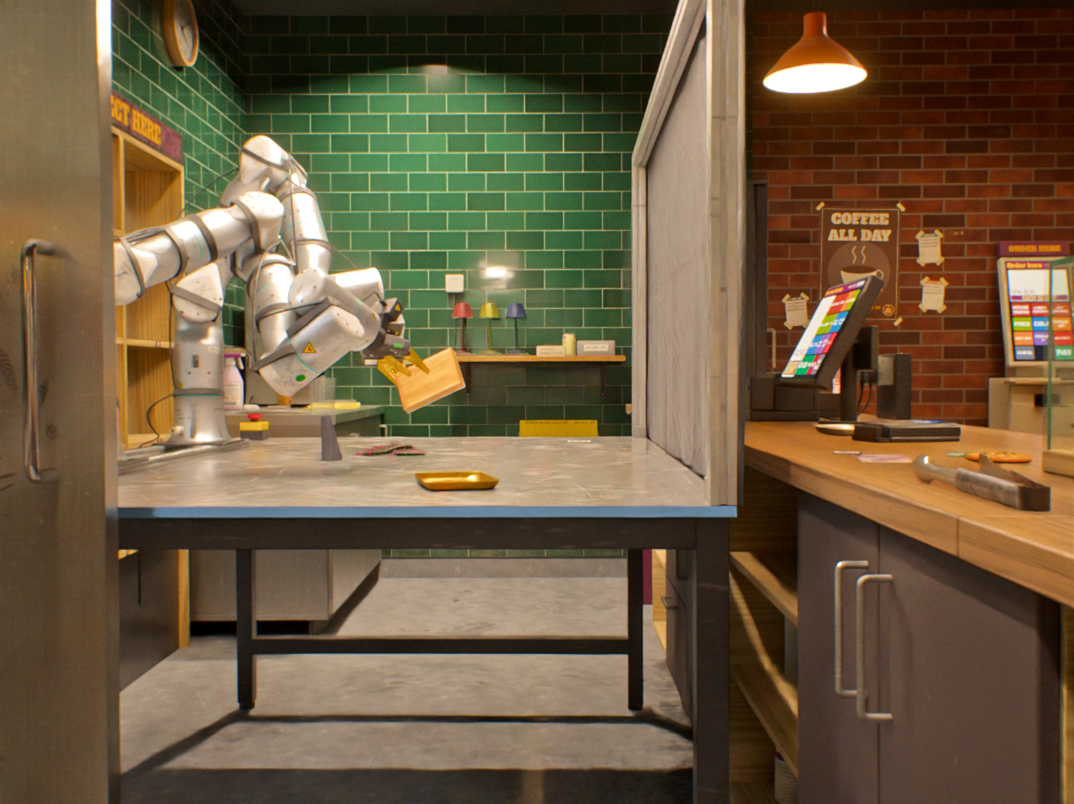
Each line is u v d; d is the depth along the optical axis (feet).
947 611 3.448
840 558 4.679
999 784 3.070
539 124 17.933
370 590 17.115
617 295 18.003
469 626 14.623
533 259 17.993
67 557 4.677
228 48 16.980
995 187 17.929
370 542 5.255
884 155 17.923
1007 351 17.055
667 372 8.812
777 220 17.958
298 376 7.005
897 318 17.991
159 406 13.466
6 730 4.696
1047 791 2.840
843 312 8.452
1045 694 2.833
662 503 5.267
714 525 5.213
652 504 5.227
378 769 9.334
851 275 17.975
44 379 4.656
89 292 4.647
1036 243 17.353
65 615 4.684
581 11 17.743
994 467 4.073
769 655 8.096
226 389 15.507
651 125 9.080
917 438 6.651
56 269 4.644
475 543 5.243
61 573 4.679
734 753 8.117
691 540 5.217
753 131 17.921
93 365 4.656
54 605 4.683
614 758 9.575
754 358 16.061
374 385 18.060
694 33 6.656
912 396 18.027
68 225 4.639
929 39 17.869
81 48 4.620
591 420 18.048
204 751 9.816
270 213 7.588
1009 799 3.006
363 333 7.069
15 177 4.633
